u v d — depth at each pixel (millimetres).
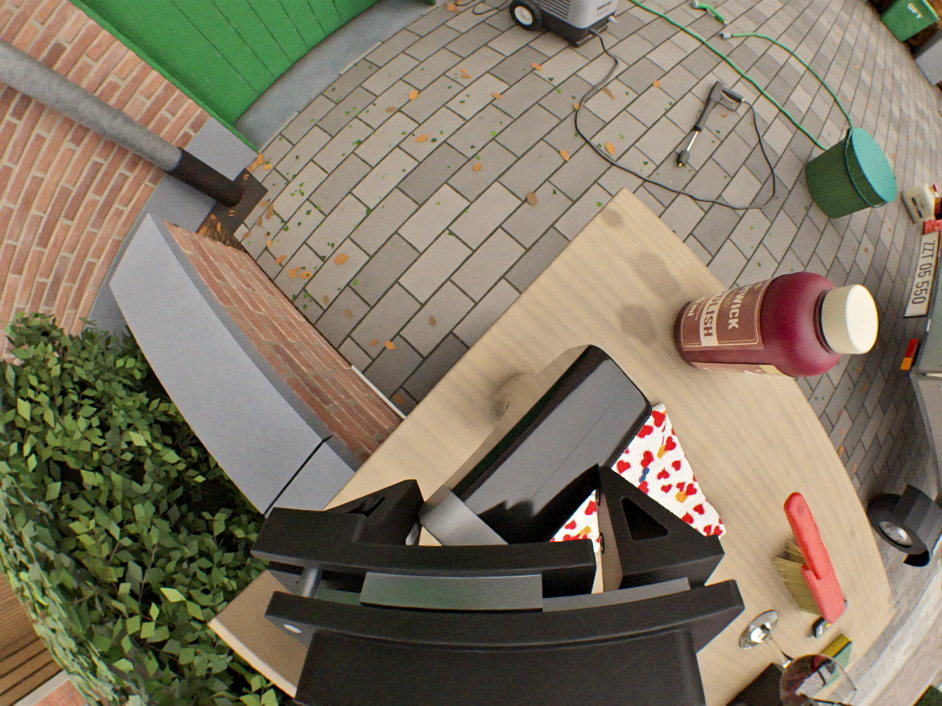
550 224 1085
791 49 1014
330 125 1111
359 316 1110
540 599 65
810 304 139
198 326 629
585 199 1079
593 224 291
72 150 448
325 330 1115
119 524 414
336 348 1114
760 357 179
